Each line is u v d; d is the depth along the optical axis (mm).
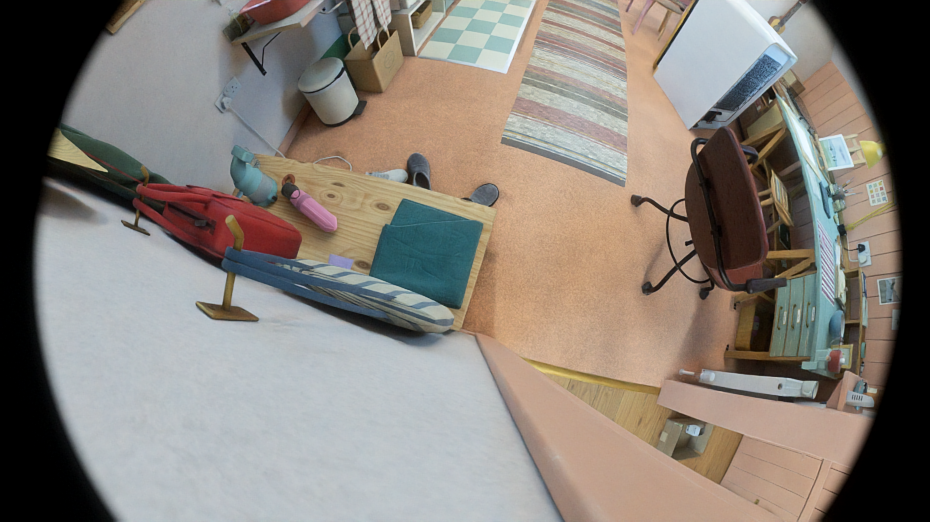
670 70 1316
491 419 186
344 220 814
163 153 558
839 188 488
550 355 1238
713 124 1455
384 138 1402
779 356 716
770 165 1173
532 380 320
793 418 308
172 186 300
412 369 270
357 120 1424
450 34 1543
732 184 545
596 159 1384
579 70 1494
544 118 1420
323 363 184
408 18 1181
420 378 246
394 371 239
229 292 170
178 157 657
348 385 162
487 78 1470
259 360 132
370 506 61
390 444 108
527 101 1438
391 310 399
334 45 1297
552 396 249
